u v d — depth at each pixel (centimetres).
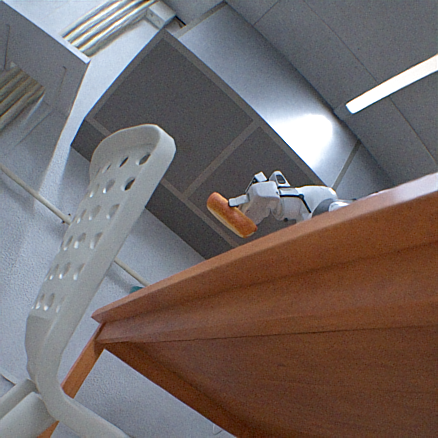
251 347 77.3
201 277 61.3
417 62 138.0
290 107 169.0
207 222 158.7
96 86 153.6
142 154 57.2
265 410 118.8
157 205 161.6
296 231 42.2
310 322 41.1
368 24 133.6
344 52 152.1
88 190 65.7
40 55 116.7
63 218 143.3
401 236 32.9
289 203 102.7
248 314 50.1
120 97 129.5
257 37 161.0
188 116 135.3
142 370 135.7
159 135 54.2
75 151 150.1
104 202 56.5
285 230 44.7
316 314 39.0
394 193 31.4
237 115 135.9
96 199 59.0
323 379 72.6
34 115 140.2
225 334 78.3
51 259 146.1
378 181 199.1
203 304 65.1
